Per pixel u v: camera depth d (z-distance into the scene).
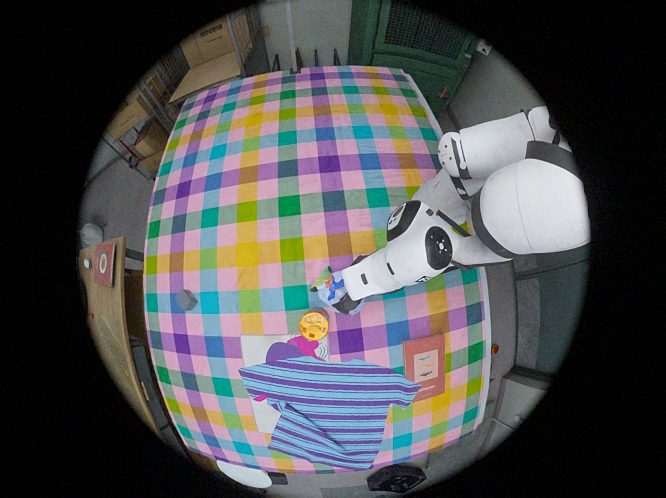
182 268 0.631
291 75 0.849
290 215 0.677
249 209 0.680
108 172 1.781
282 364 0.573
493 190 0.185
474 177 0.361
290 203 0.686
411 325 0.609
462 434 0.499
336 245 0.658
